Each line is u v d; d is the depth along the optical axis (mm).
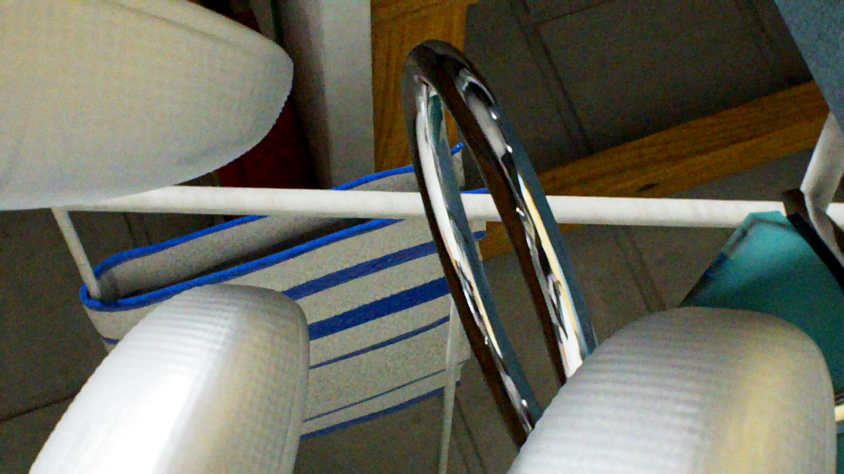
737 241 420
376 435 1515
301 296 1048
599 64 1657
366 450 1510
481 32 1668
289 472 161
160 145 118
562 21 1674
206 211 861
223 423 157
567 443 123
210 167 125
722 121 1525
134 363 163
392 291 1101
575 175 1502
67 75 111
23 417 1514
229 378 159
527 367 1542
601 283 1574
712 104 1644
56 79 110
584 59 1659
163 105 117
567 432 124
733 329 125
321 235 1067
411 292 1106
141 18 115
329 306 1088
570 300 205
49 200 116
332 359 1212
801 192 426
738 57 1664
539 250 205
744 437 118
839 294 402
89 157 114
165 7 116
